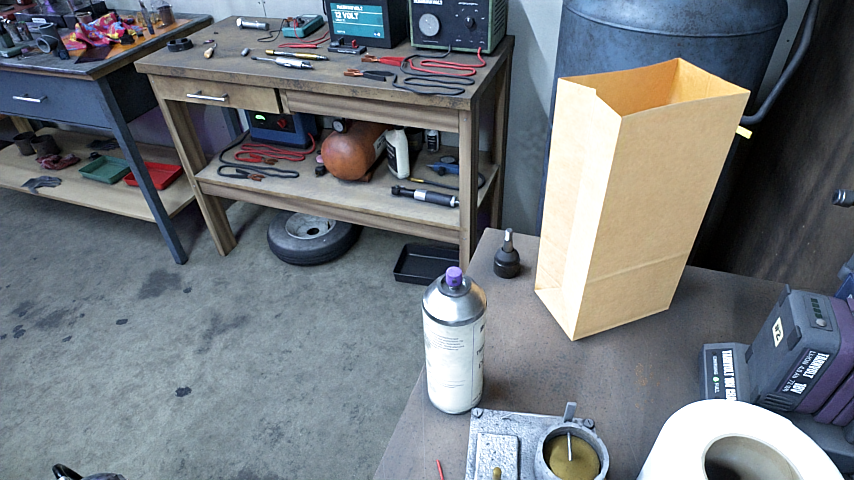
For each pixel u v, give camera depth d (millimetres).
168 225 2128
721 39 1016
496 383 619
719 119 505
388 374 1769
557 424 462
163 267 2247
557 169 588
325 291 2095
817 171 1150
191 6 2123
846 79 1087
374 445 1568
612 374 622
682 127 499
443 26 1568
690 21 1006
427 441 564
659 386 606
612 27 1079
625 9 1054
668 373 620
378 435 1593
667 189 546
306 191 1893
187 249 2338
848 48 1104
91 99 1780
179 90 1722
